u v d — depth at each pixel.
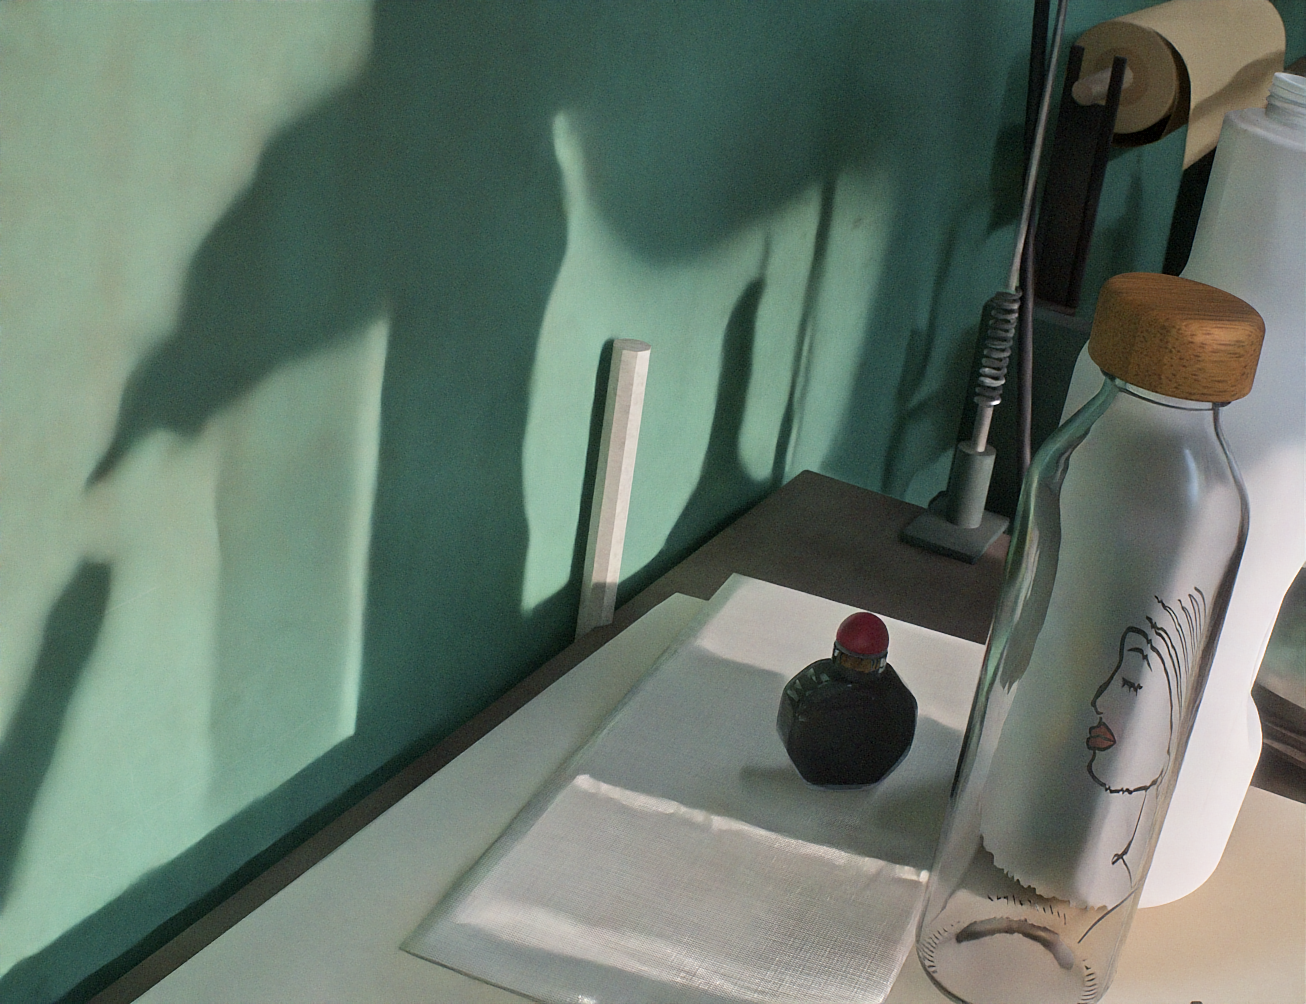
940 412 1.437
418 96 0.675
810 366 1.140
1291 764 0.882
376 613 0.762
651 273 0.899
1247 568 0.630
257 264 0.620
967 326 1.435
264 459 0.659
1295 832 0.770
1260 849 0.754
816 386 1.161
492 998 0.614
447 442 0.773
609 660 0.840
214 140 0.579
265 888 0.699
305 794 0.753
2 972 0.600
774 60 0.953
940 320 1.363
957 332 1.414
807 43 0.986
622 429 0.883
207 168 0.580
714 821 0.725
